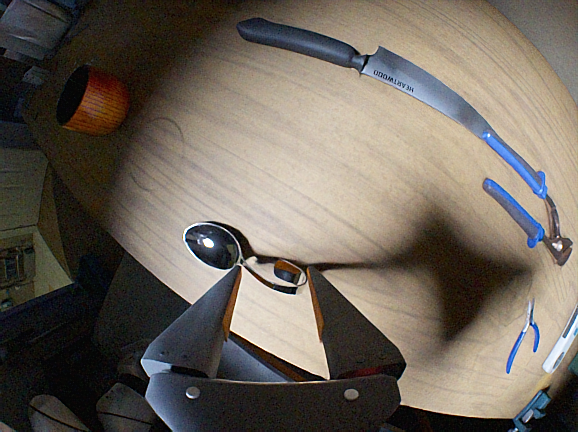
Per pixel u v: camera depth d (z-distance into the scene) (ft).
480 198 0.615
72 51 0.758
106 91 0.547
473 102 0.582
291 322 0.727
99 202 0.783
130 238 0.774
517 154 0.522
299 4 0.617
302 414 0.212
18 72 1.764
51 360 1.711
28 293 4.644
